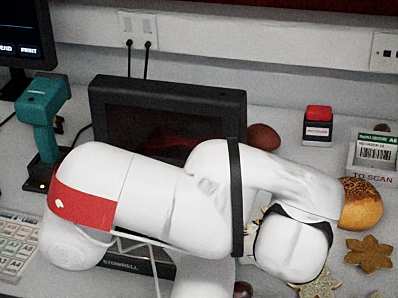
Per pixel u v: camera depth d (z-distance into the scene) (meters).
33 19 1.221
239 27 1.267
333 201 0.626
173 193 0.611
